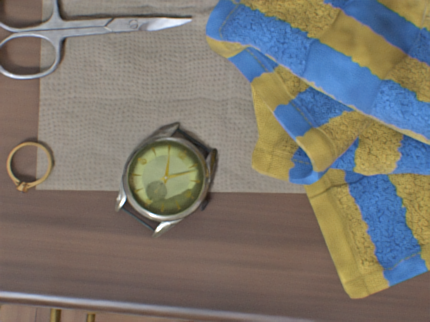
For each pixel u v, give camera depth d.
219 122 0.518
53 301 0.510
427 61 0.480
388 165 0.501
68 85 0.522
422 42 0.487
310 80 0.483
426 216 0.511
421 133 0.473
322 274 0.511
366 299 0.510
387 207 0.511
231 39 0.493
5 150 0.519
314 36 0.482
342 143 0.488
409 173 0.512
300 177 0.491
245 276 0.511
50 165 0.514
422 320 0.508
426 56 0.482
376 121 0.506
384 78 0.472
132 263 0.512
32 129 0.520
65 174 0.516
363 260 0.508
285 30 0.484
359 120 0.494
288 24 0.485
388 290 0.510
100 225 0.514
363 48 0.479
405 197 0.511
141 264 0.512
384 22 0.491
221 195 0.516
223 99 0.519
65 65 0.523
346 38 0.482
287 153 0.496
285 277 0.511
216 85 0.520
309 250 0.513
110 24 0.522
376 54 0.478
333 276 0.511
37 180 0.516
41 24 0.522
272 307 0.509
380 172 0.505
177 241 0.513
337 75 0.476
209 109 0.519
